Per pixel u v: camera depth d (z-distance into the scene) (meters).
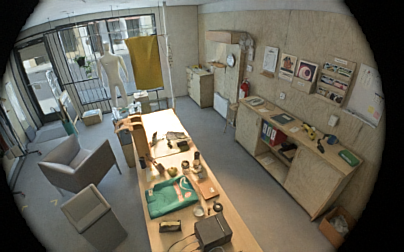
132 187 2.461
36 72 3.553
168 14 3.981
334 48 1.542
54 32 3.127
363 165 1.482
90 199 1.441
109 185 2.496
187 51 4.619
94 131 3.771
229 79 3.419
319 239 1.660
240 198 2.236
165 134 1.956
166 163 1.578
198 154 1.507
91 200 1.443
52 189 2.409
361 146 1.486
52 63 3.397
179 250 0.954
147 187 1.359
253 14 2.482
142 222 2.006
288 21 1.963
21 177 2.577
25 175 2.626
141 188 1.352
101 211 1.458
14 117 3.103
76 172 1.805
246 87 2.960
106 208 1.492
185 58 4.696
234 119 3.508
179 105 4.692
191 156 1.642
